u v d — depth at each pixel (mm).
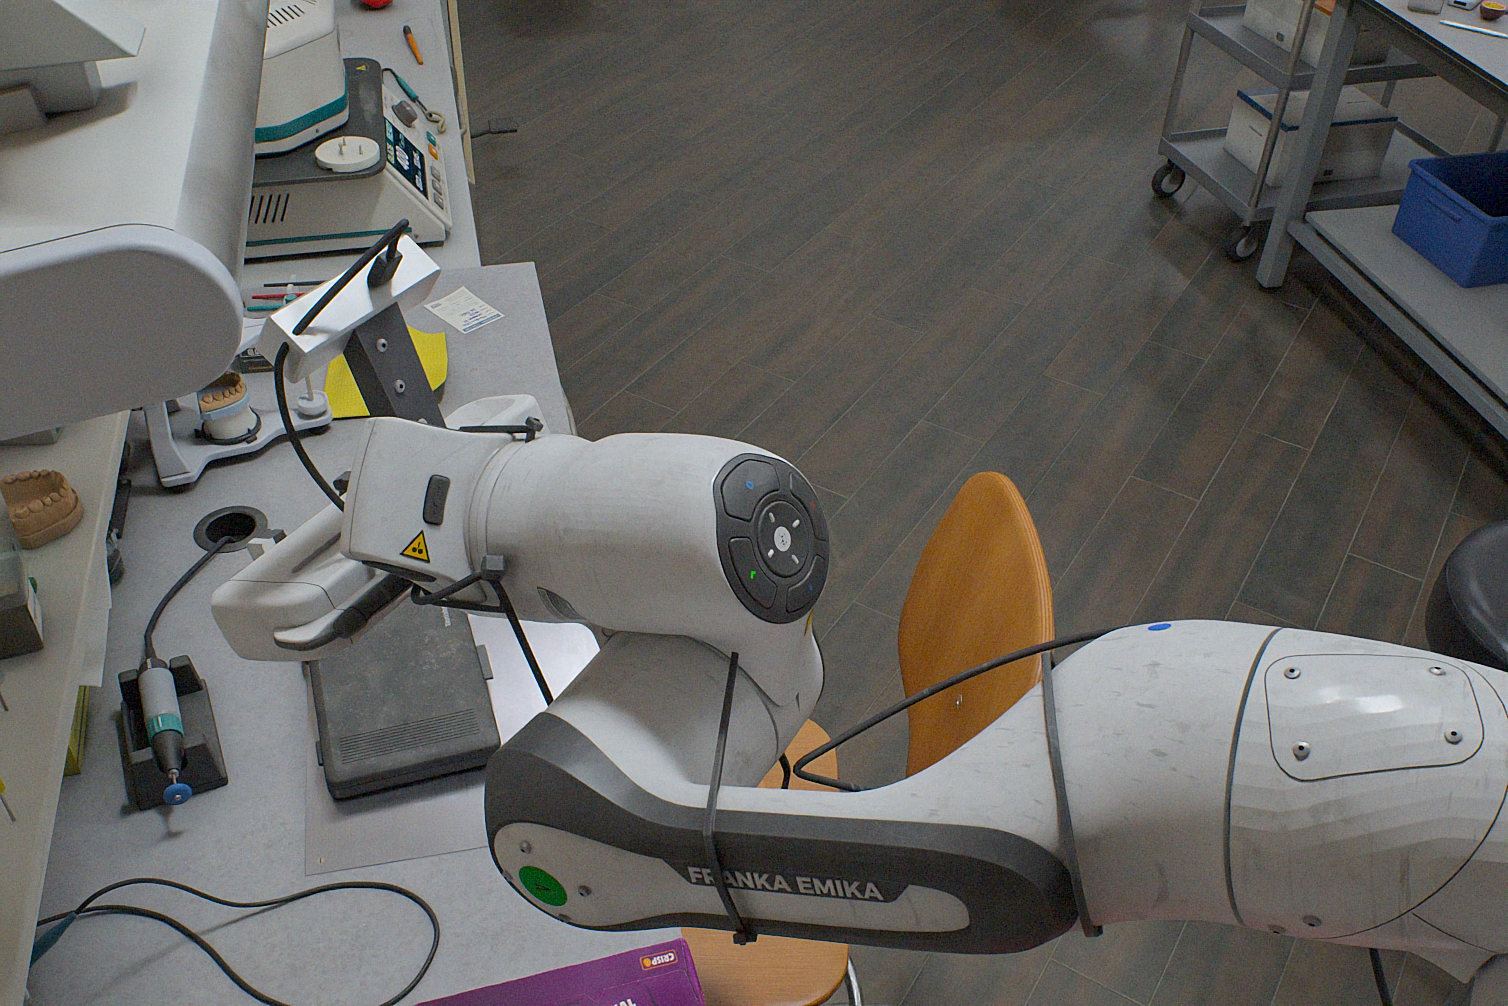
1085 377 3143
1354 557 2690
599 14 4786
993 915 485
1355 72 3273
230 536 1448
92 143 467
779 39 4657
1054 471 2871
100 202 432
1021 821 480
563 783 550
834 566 2623
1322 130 3177
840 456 2886
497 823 566
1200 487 2845
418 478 602
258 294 1764
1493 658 1577
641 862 543
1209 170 3651
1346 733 445
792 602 565
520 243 3532
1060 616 2537
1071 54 4644
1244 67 4616
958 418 3004
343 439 1535
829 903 514
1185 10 5020
